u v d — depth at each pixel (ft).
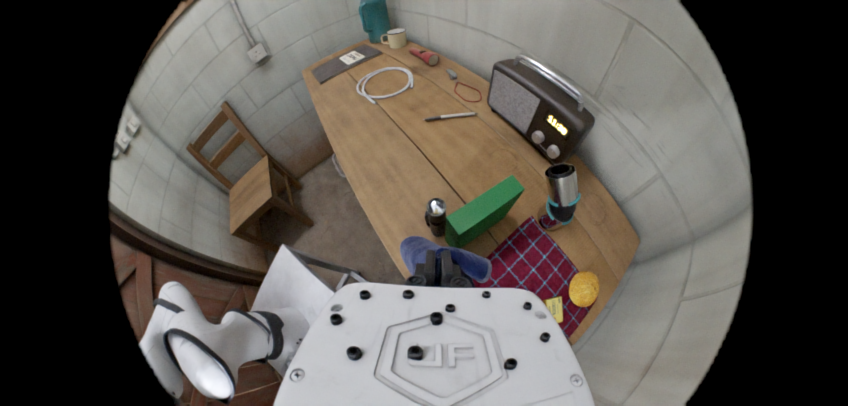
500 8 1.093
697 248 0.444
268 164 2.997
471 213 0.862
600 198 1.260
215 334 0.435
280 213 4.188
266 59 1.956
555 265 1.094
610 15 0.444
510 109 1.376
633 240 1.089
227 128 2.259
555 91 1.040
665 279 0.671
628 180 1.077
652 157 0.776
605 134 1.103
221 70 1.422
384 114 1.698
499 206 0.867
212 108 1.735
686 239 0.603
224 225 2.673
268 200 2.676
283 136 3.401
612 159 1.151
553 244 1.148
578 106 0.946
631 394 0.276
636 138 0.849
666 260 0.778
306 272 1.555
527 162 1.418
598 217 1.202
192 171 1.973
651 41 0.317
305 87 2.936
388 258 3.669
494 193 0.893
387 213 1.314
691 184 0.489
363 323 0.203
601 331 0.976
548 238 1.167
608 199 1.251
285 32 1.805
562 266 1.085
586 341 1.032
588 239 1.145
